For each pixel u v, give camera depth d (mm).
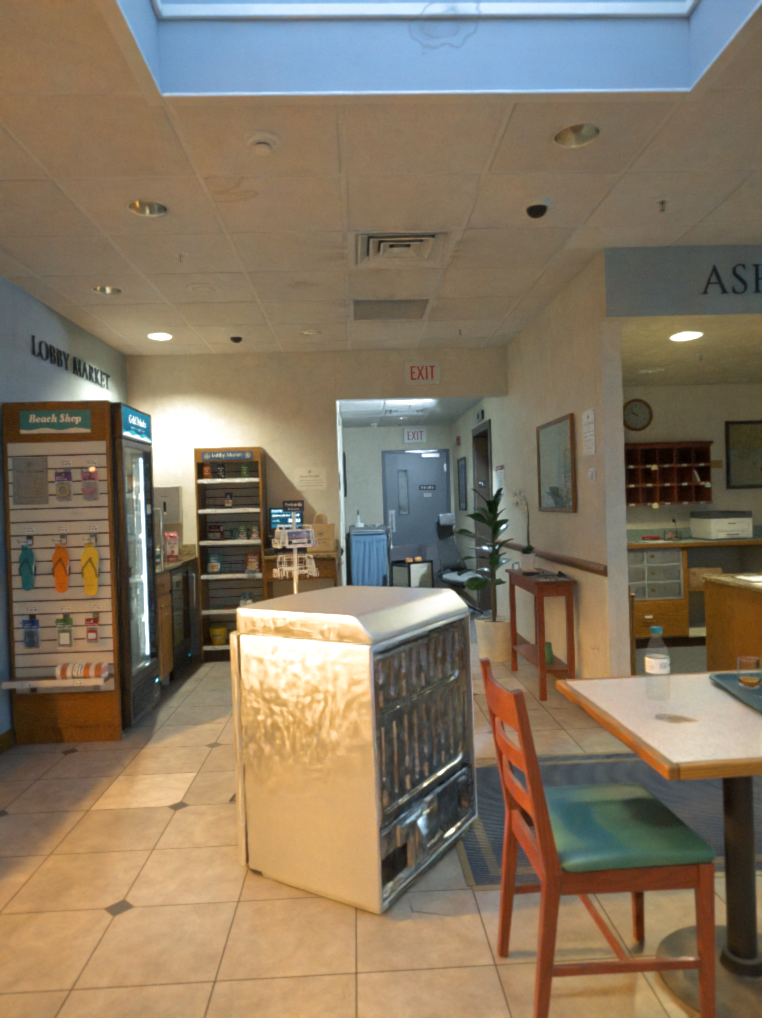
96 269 4081
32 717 4063
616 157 2928
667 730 1751
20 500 4054
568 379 4727
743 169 3085
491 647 5773
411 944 2128
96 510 4073
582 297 4391
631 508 6597
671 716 1860
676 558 6051
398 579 8574
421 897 2379
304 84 2392
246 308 4979
